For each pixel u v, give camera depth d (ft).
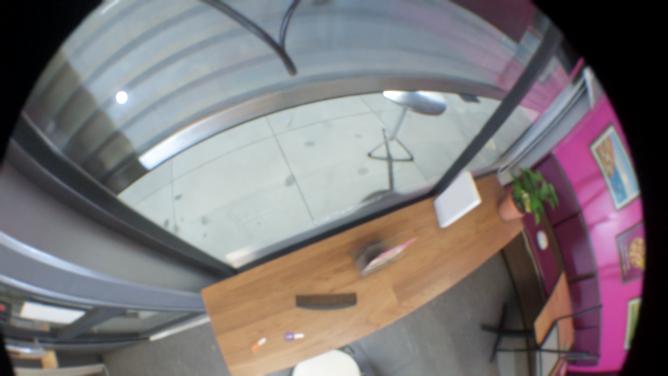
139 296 1.395
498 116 1.546
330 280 2.013
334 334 1.876
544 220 3.858
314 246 2.100
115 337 2.864
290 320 1.907
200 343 4.459
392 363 4.409
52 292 0.508
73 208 0.576
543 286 3.422
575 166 1.998
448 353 4.421
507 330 4.060
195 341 4.465
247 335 1.857
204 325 4.592
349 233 2.140
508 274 4.986
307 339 1.861
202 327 4.575
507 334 3.982
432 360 4.390
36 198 0.256
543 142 2.664
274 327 1.886
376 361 4.433
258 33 0.279
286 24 0.402
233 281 1.996
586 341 1.797
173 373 4.159
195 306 2.662
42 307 0.589
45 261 0.350
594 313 1.666
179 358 4.301
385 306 1.947
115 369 3.913
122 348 4.128
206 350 4.418
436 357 4.408
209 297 1.945
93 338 2.168
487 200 2.314
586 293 2.156
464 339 4.505
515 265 4.547
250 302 1.945
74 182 0.510
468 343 4.466
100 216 0.793
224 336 1.845
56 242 0.427
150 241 1.341
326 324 1.901
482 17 0.269
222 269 2.759
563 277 2.505
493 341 4.426
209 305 1.923
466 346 4.445
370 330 1.885
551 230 3.637
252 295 1.963
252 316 1.909
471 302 4.781
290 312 1.927
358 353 4.493
